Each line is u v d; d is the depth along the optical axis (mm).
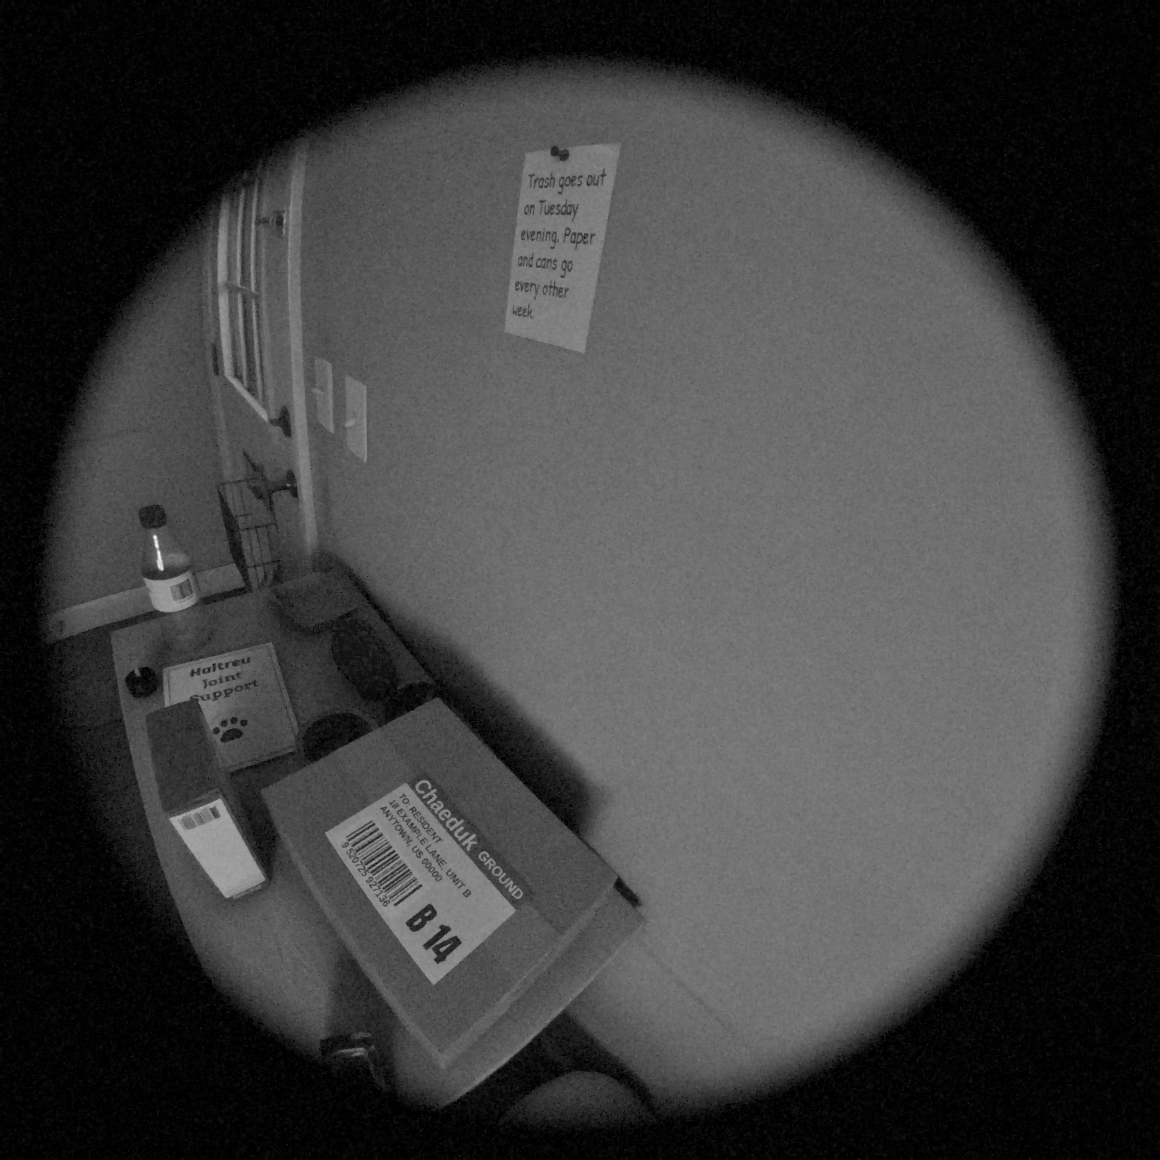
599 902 399
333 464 793
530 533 453
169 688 561
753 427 274
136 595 1726
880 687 261
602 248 306
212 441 1676
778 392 257
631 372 322
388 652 711
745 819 361
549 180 317
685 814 408
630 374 323
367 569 807
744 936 397
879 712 265
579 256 320
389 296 520
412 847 374
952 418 201
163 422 1517
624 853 493
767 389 261
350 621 693
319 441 818
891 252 196
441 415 507
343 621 689
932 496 217
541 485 422
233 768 500
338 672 659
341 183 537
